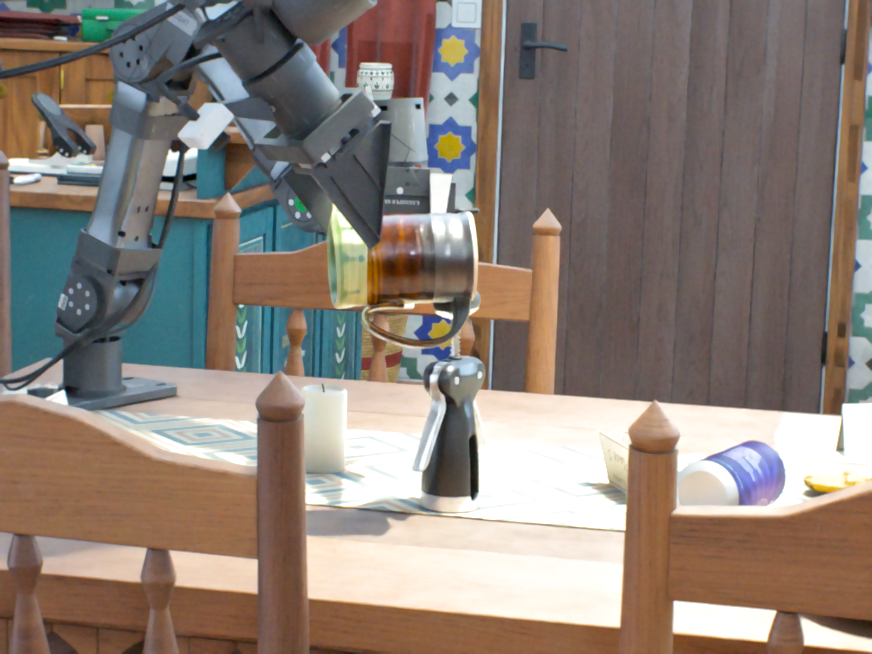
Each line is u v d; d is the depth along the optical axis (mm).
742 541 1373
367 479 1955
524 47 5786
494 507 1868
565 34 5816
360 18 5865
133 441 1467
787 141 5737
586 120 5839
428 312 2524
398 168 1893
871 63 5658
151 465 1459
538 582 1646
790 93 5717
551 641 1552
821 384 5857
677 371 5890
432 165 5939
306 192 1787
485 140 5887
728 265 5818
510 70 5861
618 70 5801
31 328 4226
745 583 1379
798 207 5757
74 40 5821
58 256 4192
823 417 2318
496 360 5989
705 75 5756
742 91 5742
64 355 2220
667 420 1370
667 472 1371
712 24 5732
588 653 1548
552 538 1779
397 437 2137
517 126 5880
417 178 1894
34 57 5710
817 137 5720
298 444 1431
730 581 1381
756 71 5727
